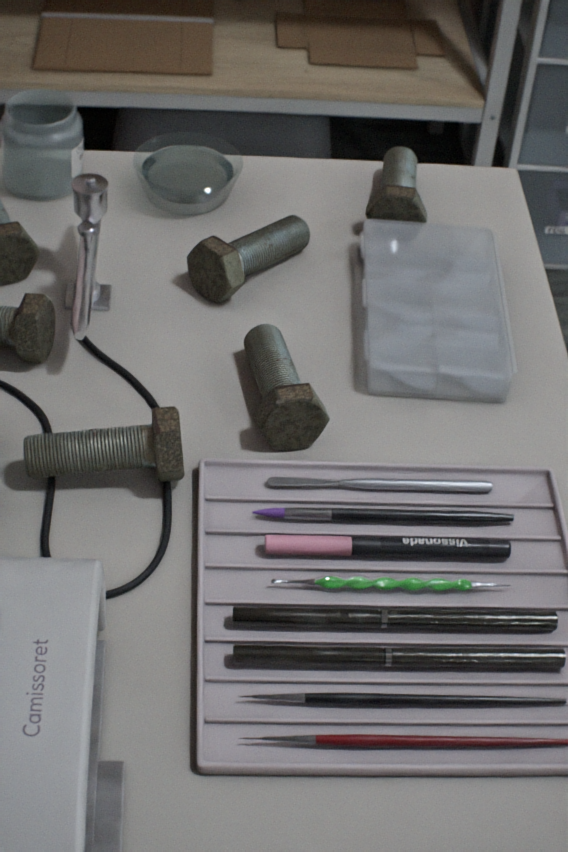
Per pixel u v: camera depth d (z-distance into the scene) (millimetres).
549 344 916
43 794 548
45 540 764
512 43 1955
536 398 878
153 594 748
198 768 670
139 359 878
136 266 944
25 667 587
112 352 881
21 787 549
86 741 567
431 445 842
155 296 923
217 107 2014
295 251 954
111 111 2481
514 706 709
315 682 710
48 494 788
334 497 803
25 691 578
